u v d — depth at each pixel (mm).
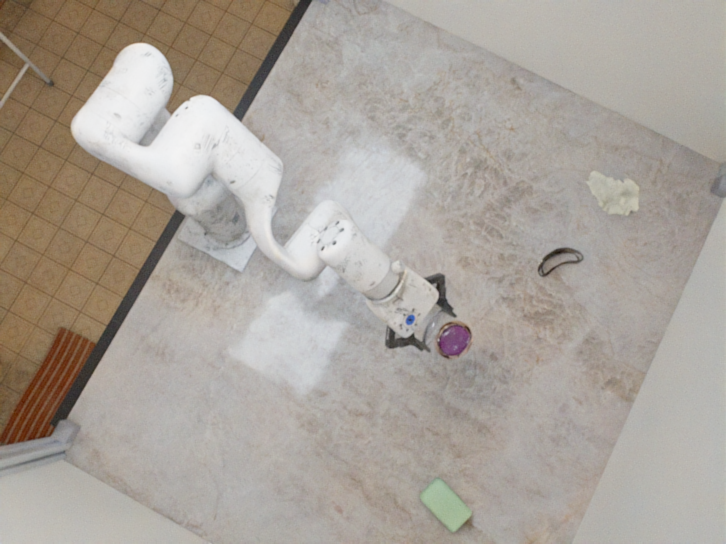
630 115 1458
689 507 994
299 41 1499
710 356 1159
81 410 1355
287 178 1444
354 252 908
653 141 1466
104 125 809
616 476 1277
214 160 838
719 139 1379
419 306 1027
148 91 837
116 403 1358
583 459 1347
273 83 1481
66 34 2432
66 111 2381
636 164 1456
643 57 1257
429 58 1495
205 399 1361
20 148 2355
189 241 1405
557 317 1396
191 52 2424
